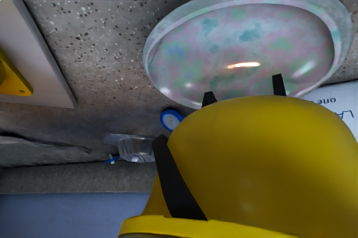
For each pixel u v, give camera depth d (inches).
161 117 9.95
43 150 16.48
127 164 17.89
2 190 21.28
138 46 6.28
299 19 4.70
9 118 11.22
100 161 19.10
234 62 6.41
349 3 4.91
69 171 19.59
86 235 17.07
